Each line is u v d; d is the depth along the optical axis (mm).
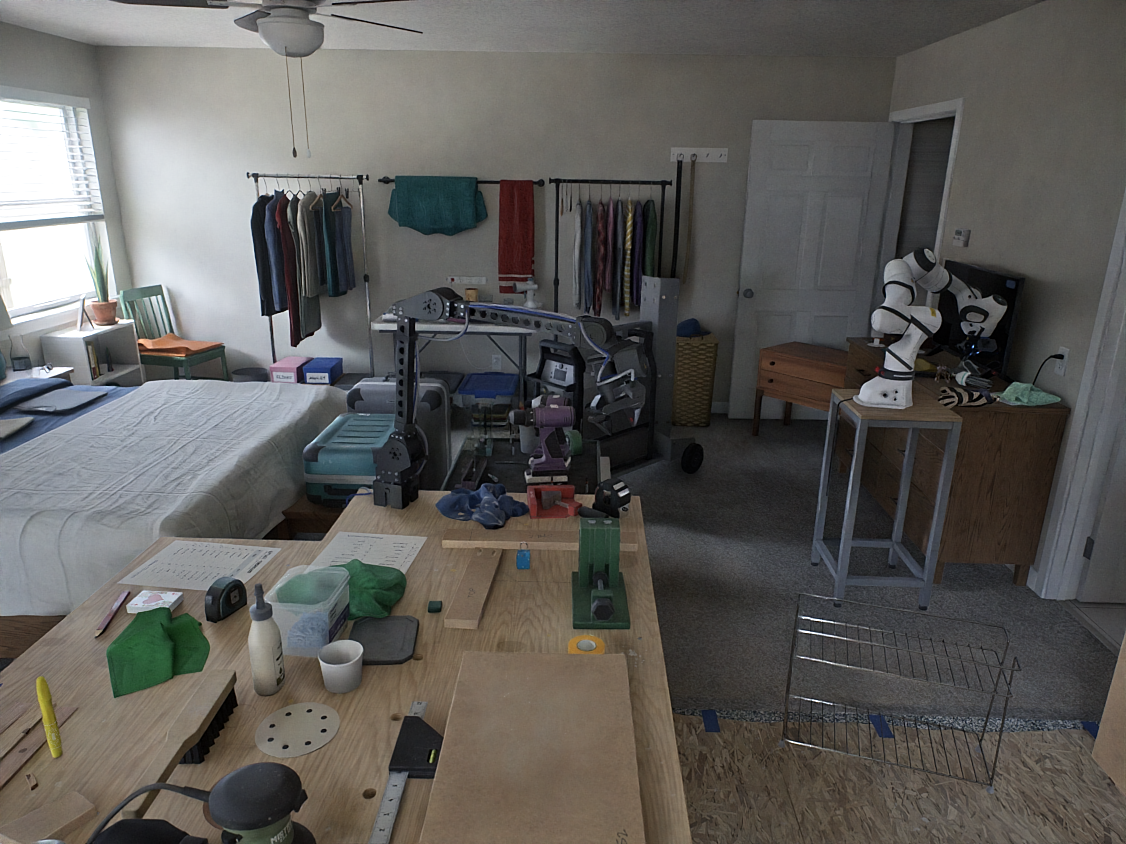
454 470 2389
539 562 1729
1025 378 3483
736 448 5058
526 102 5191
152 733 1273
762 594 3295
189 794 900
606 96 5166
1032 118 3478
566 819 995
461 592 1563
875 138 5061
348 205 5426
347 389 5342
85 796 1144
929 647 2942
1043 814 2175
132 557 2264
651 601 1579
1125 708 2130
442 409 3685
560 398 2317
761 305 5391
